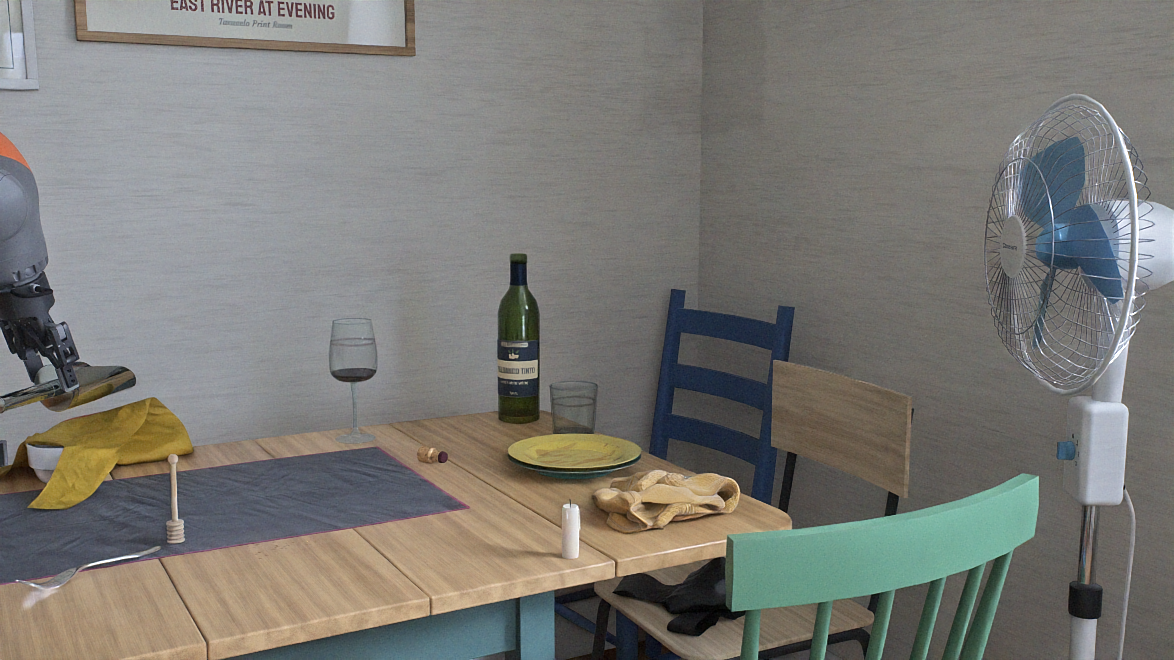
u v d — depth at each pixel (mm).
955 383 2196
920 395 2277
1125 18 1838
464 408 2645
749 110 2680
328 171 2420
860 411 2052
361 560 1389
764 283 2679
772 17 2585
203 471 1766
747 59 2673
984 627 1359
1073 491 1585
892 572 1178
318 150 2404
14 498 1634
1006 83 2044
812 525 2594
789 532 1138
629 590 2044
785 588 1134
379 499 1626
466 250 2594
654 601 2019
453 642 1366
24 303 1615
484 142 2580
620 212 2774
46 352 1645
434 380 2600
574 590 2856
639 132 2770
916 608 2332
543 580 1344
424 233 2541
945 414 2224
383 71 2448
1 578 1334
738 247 2755
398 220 2508
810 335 2551
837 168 2436
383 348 2531
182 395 2339
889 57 2283
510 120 2604
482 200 2597
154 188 2261
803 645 1906
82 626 1202
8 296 1606
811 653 1189
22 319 1624
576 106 2679
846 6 2378
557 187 2683
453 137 2543
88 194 2206
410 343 2560
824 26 2439
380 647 1321
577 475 1720
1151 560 1868
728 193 2774
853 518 2474
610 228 2767
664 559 1424
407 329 2552
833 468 2517
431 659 1355
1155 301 1827
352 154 2440
